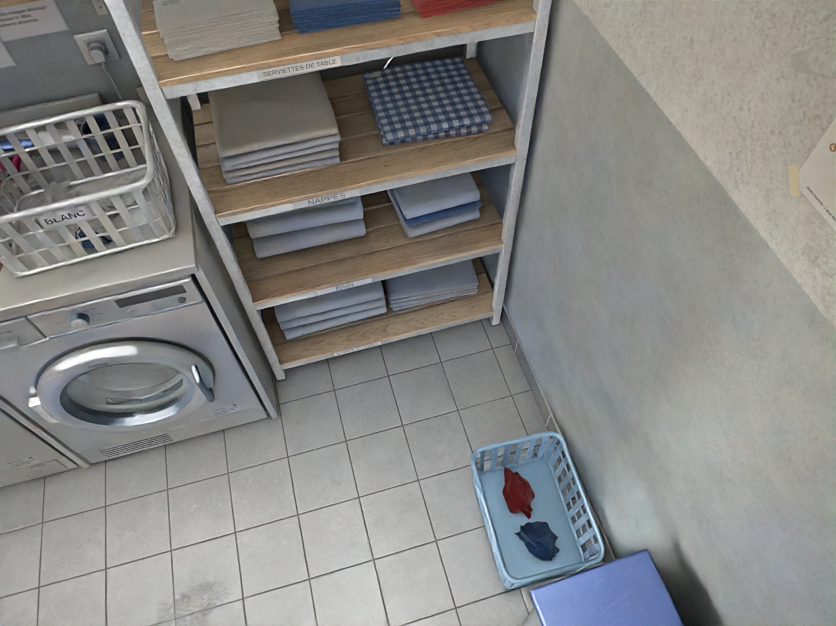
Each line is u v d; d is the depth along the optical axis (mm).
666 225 1099
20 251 1383
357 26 1267
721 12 836
